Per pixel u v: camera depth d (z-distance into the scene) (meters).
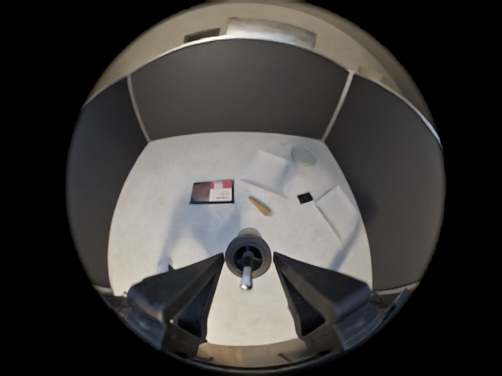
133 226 0.377
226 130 0.833
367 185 0.502
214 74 0.465
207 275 0.053
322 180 0.662
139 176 0.550
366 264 0.364
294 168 0.664
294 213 0.528
